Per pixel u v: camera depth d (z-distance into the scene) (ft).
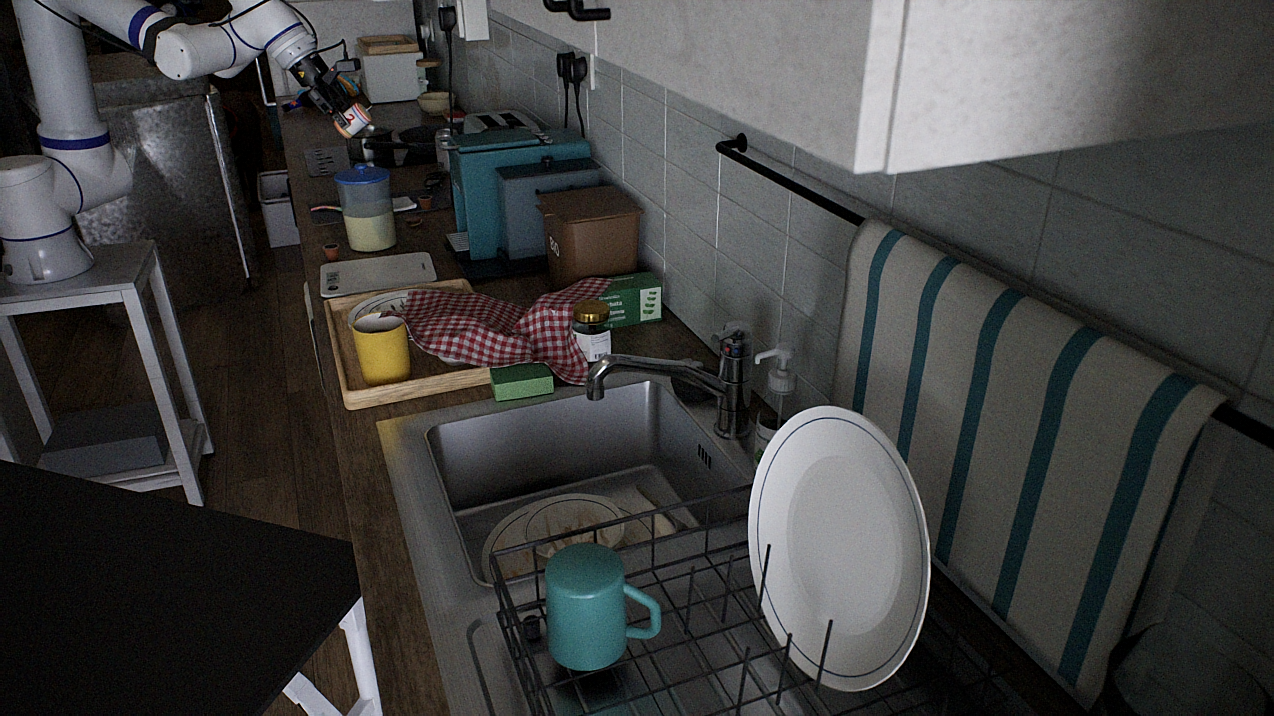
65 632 3.666
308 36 6.237
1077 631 2.330
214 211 11.919
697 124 4.385
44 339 11.488
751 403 4.269
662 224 5.061
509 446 4.308
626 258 5.203
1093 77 1.570
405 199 7.095
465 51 9.290
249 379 10.489
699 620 3.021
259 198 14.103
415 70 10.406
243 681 3.429
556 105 6.576
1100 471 2.160
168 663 3.513
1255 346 1.952
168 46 5.819
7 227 6.901
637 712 2.670
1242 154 1.899
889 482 2.467
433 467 3.816
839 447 2.678
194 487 8.097
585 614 2.617
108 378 10.543
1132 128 1.664
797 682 2.781
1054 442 2.283
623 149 5.426
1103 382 2.109
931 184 2.849
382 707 2.696
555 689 2.766
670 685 2.674
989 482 2.545
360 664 4.110
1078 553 2.276
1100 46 1.544
